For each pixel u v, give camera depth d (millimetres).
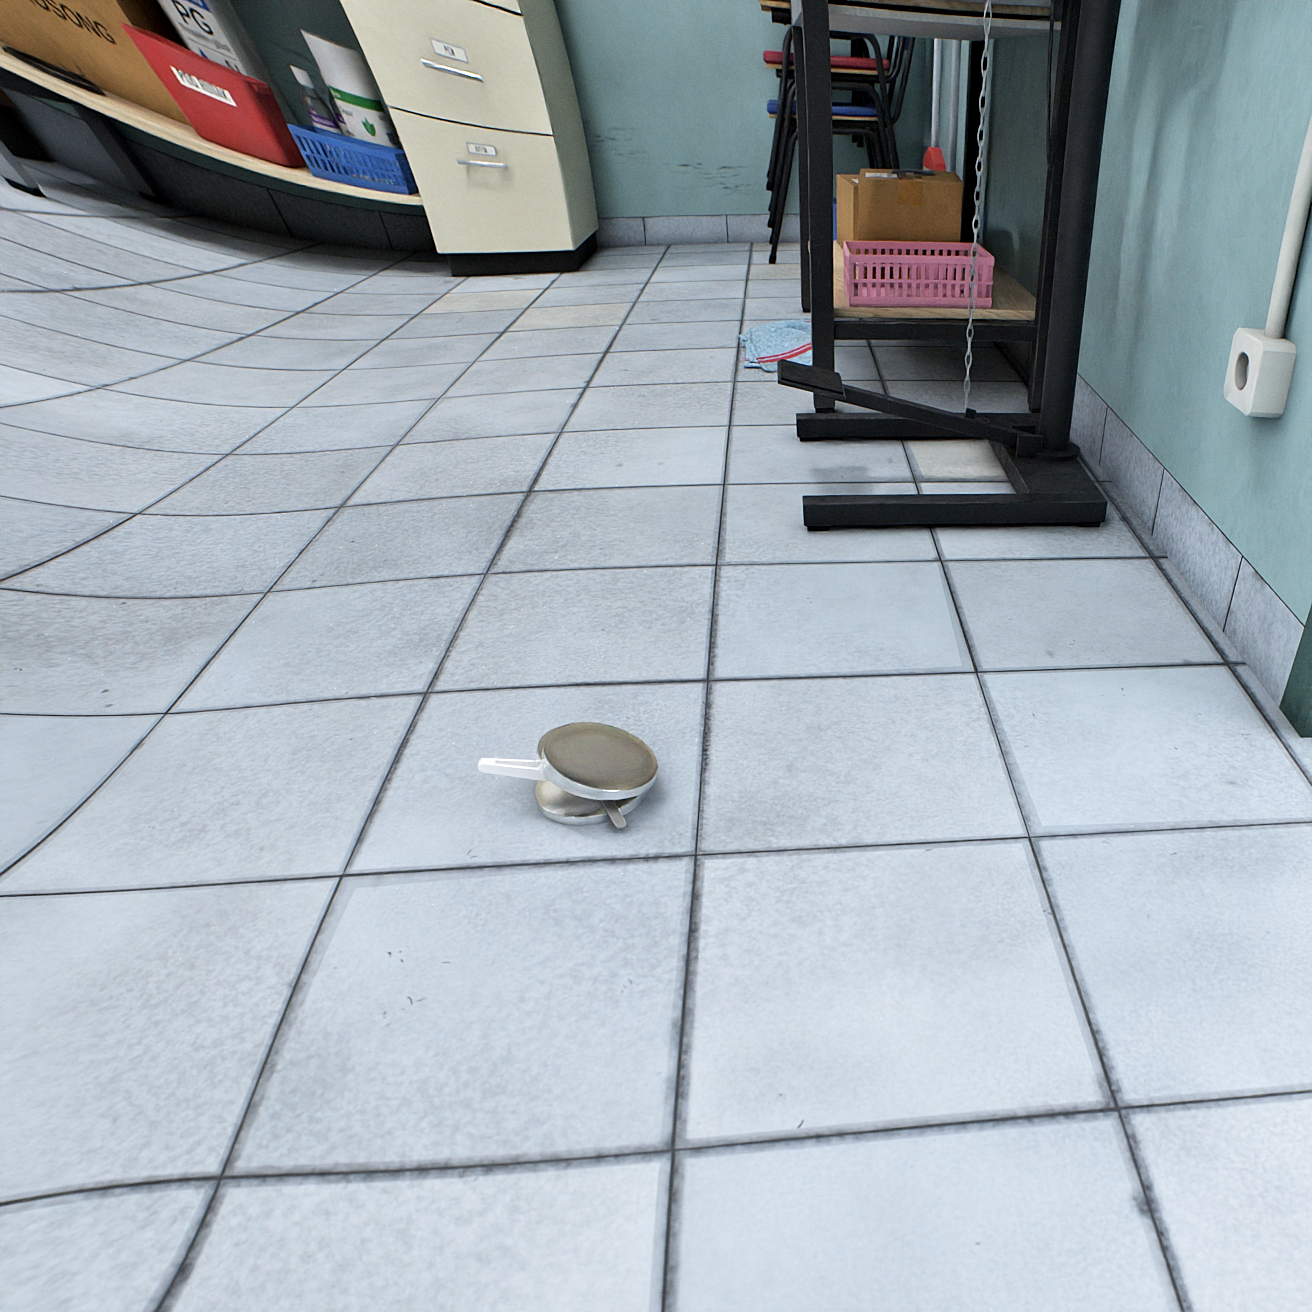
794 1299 559
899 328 1696
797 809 899
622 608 1177
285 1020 689
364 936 756
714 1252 578
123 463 1521
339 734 961
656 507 1417
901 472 1561
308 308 2462
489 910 784
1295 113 908
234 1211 574
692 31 2959
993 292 1850
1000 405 1863
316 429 1710
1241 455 1109
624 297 2590
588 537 1330
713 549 1313
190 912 766
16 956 722
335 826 854
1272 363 964
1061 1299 566
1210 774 968
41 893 775
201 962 726
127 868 802
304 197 3125
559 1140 630
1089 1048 705
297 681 1036
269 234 3144
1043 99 1753
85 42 2755
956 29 1590
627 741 899
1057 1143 644
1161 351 1315
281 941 747
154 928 750
